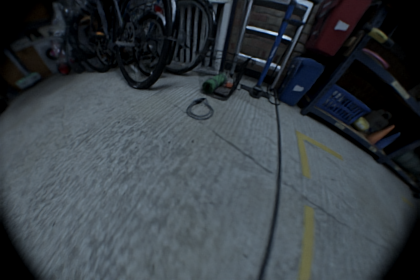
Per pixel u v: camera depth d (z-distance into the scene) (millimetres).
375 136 363
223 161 323
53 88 619
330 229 177
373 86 368
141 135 350
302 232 186
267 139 408
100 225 152
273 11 478
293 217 216
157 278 113
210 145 358
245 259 154
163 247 159
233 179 287
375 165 372
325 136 492
